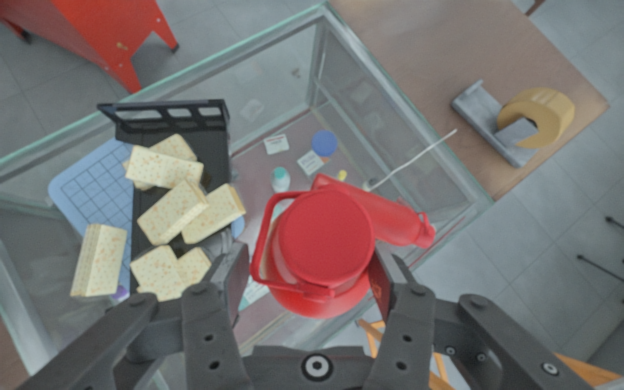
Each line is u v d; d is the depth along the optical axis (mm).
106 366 72
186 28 1686
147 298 92
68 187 485
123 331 78
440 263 1486
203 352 65
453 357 93
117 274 450
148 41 1638
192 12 1718
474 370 89
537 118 498
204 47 1666
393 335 71
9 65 1517
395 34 641
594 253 1589
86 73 1550
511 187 575
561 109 474
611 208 1673
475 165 578
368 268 144
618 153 1776
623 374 1276
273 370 68
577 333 1467
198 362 63
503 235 1561
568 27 2004
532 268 1530
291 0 1816
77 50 1298
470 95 598
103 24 1172
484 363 91
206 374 60
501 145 575
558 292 1512
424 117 595
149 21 1378
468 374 88
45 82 1514
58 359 69
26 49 1550
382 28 641
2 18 1371
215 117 529
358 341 1351
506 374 73
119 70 1346
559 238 1591
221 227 487
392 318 77
